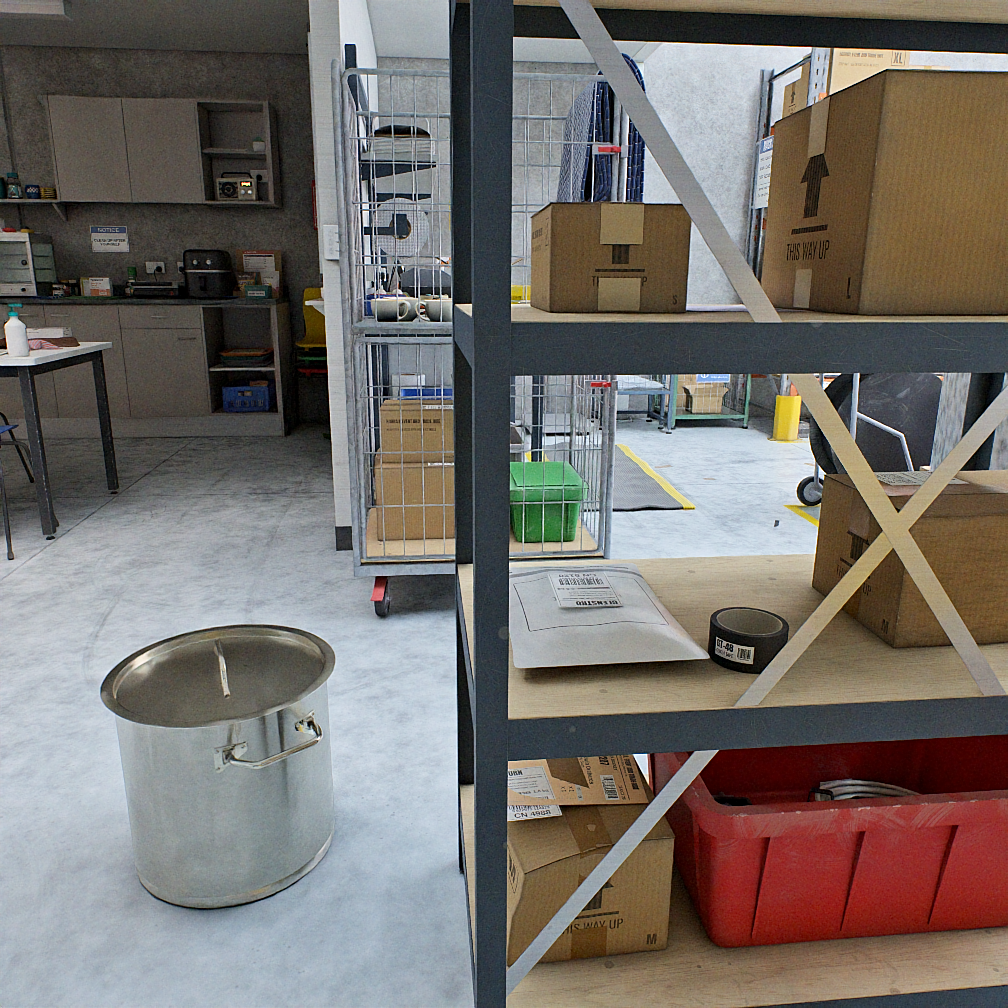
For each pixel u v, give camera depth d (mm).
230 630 1630
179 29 4867
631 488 4121
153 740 1308
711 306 1163
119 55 5292
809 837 1050
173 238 5613
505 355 773
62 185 5189
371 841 1554
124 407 5319
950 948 1110
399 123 5567
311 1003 1207
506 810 905
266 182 5563
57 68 5276
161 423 5418
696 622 1127
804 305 1039
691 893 1183
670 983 1053
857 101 901
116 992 1224
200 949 1303
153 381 5295
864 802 1031
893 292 903
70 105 5076
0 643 2383
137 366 5260
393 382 4751
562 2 701
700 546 3280
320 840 1490
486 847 916
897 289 902
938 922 1128
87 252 5582
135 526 3505
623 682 958
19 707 2030
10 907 1387
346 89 2138
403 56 5436
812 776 1438
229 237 5648
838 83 4945
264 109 5193
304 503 3875
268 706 1365
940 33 1210
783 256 1103
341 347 3005
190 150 5211
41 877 1457
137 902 1400
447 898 1413
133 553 3163
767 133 5710
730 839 1038
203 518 3626
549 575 1173
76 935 1329
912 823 1035
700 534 3434
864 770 1446
